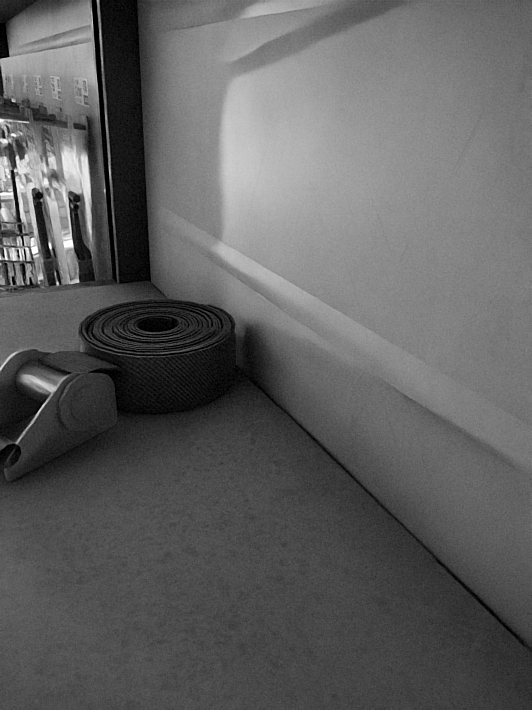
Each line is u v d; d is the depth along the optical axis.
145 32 0.457
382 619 0.212
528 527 0.196
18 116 0.567
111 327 0.356
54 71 0.711
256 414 0.339
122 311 0.378
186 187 0.432
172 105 0.430
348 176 0.254
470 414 0.209
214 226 0.396
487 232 0.192
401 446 0.252
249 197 0.342
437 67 0.199
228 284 0.391
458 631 0.208
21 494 0.268
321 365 0.300
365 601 0.219
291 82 0.282
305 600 0.219
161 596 0.218
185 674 0.190
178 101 0.418
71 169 0.616
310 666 0.194
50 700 0.180
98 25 0.466
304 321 0.306
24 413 0.322
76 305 0.489
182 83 0.406
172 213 0.468
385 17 0.217
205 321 0.369
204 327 0.360
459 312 0.209
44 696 0.181
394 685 0.188
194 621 0.208
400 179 0.225
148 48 0.456
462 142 0.195
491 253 0.192
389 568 0.234
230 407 0.346
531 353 0.184
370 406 0.267
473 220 0.196
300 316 0.308
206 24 0.356
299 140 0.284
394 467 0.259
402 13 0.209
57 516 0.256
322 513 0.263
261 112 0.313
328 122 0.260
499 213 0.186
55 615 0.209
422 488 0.244
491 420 0.201
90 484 0.277
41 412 0.278
